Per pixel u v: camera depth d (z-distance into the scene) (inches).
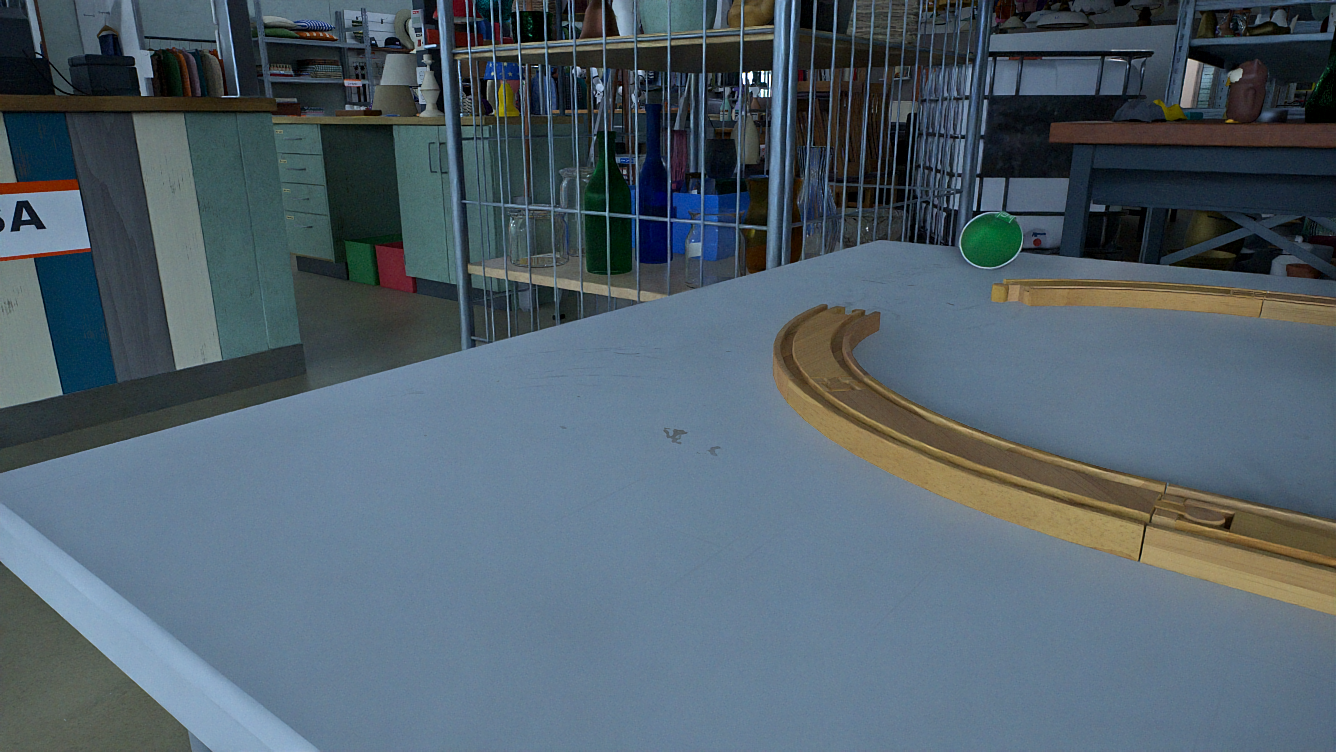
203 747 13.44
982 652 8.45
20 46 94.57
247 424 14.72
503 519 11.24
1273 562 9.27
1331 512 11.38
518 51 54.84
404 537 10.77
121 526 11.08
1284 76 200.81
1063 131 68.28
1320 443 13.76
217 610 9.19
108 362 99.49
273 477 12.57
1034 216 194.08
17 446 92.99
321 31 362.19
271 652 8.47
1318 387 16.56
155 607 9.25
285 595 9.48
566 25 469.72
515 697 7.81
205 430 14.44
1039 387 16.60
